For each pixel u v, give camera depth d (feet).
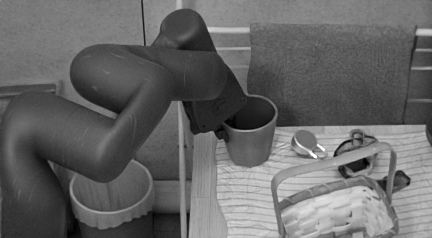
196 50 6.486
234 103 6.982
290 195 6.666
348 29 7.718
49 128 5.269
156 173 10.887
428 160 7.370
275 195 6.234
